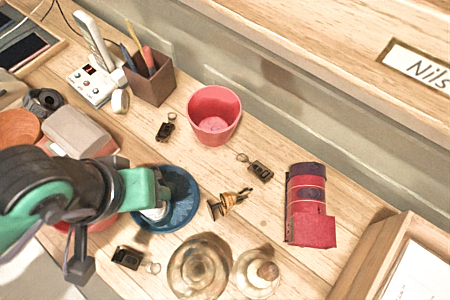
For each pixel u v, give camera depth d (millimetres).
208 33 533
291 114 581
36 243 627
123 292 478
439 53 242
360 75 308
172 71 605
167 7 555
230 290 479
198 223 527
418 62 257
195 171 572
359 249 484
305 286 481
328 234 426
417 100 286
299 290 479
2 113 572
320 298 473
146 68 639
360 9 256
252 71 559
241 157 585
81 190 238
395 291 405
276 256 502
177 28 614
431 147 406
